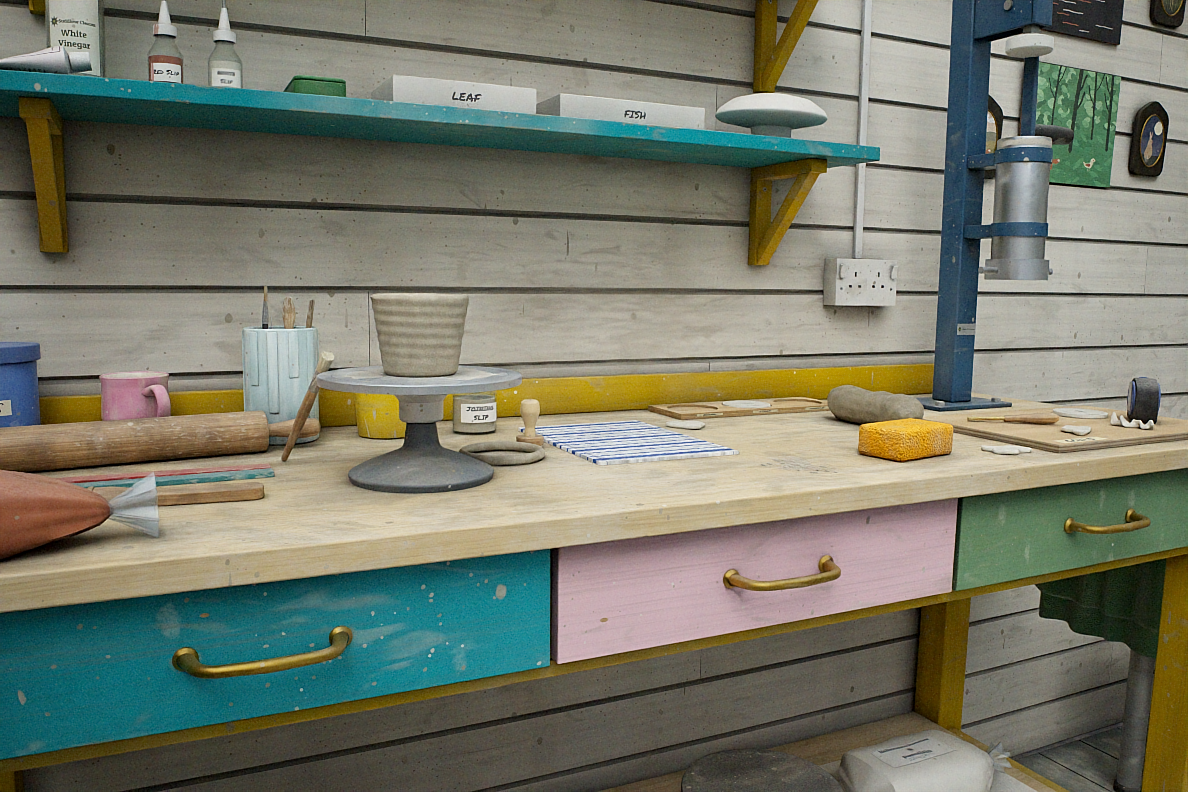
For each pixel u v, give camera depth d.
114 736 0.749
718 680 1.743
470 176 1.424
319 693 0.818
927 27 1.774
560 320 1.517
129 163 1.222
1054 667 2.166
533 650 0.904
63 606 0.721
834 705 1.877
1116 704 2.291
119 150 1.215
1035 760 2.138
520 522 0.850
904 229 1.809
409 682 0.853
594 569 0.923
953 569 1.152
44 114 1.030
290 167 1.310
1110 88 1.995
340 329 1.367
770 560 1.016
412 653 0.851
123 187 1.222
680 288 1.607
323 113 1.133
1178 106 2.124
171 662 0.761
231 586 0.747
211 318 1.289
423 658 0.856
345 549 0.783
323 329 1.357
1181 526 1.338
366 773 1.466
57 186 1.170
